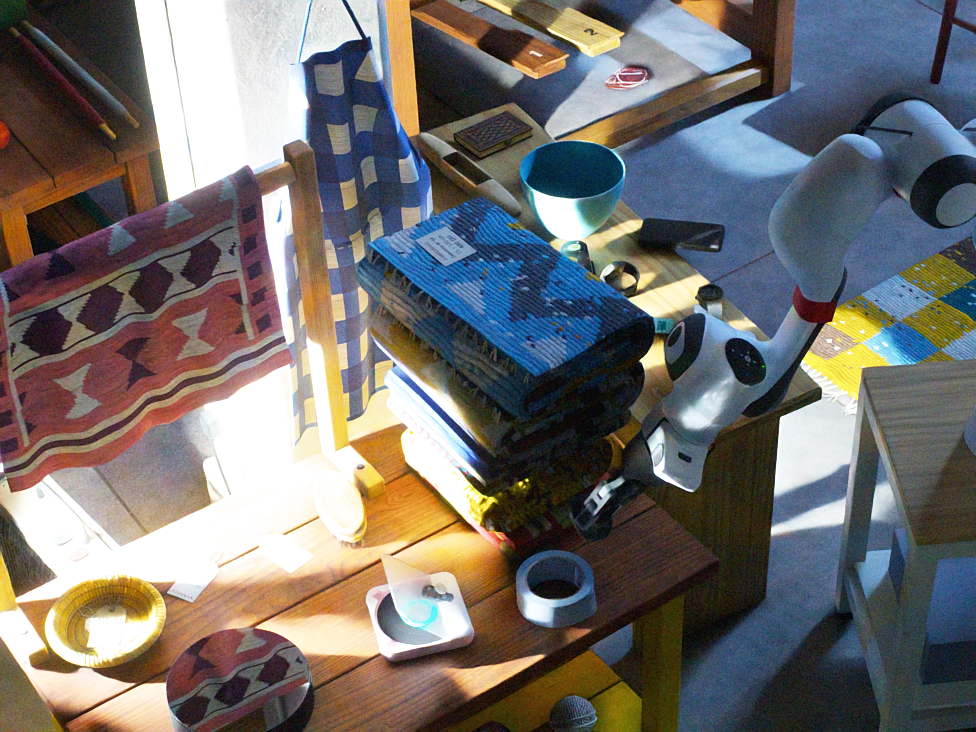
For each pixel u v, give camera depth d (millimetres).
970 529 2701
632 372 2636
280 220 2775
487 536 2774
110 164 3688
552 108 4647
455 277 2630
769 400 2540
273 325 2688
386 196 2905
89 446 2590
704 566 2731
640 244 3255
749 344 2459
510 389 2482
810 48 4816
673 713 2970
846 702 3180
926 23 4893
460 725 3046
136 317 2542
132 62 4925
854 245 4164
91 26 5088
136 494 3660
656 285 3176
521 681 2607
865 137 2393
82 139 3724
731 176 4388
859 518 3156
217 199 2524
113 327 2523
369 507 2858
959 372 2967
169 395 2648
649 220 3289
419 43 4920
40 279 2417
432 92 4733
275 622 2686
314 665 2621
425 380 2662
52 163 3663
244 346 2679
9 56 3996
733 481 3123
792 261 2424
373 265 2692
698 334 2497
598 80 4738
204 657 2574
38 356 2479
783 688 3211
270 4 2659
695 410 2451
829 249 2406
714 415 2447
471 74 4788
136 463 3728
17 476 2566
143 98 4783
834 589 3381
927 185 2339
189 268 2542
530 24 4532
